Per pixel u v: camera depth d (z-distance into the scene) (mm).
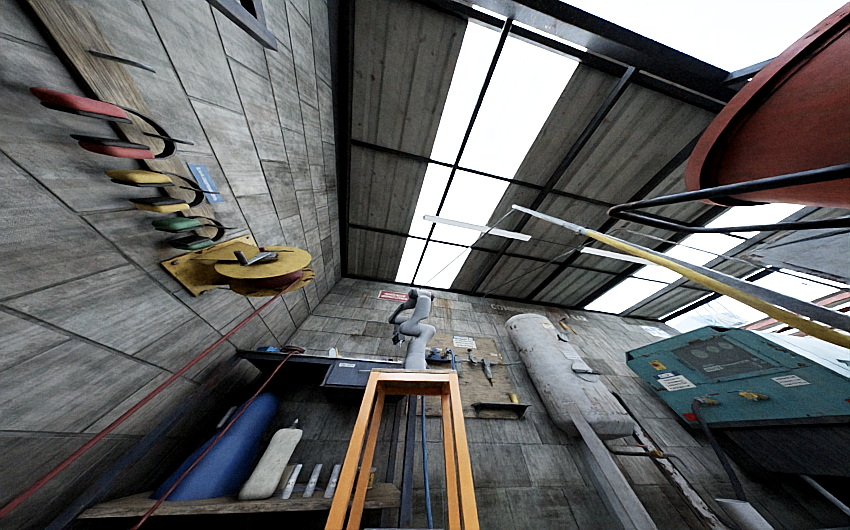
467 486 476
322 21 1056
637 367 2037
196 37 586
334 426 1243
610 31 1166
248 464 837
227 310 987
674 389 1748
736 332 1526
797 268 972
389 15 1278
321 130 1327
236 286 849
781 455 1261
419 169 1937
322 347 1726
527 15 1157
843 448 1108
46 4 360
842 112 223
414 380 720
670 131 1721
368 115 1653
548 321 2004
